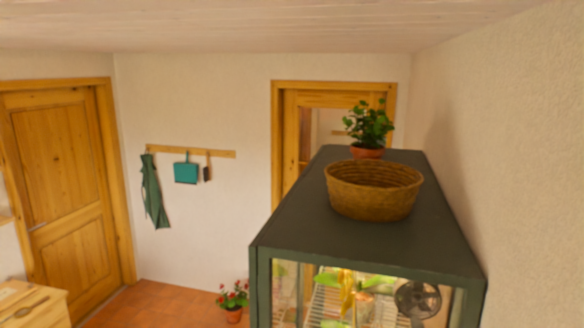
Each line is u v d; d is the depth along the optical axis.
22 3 0.503
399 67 2.398
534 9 0.491
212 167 3.014
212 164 3.006
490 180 0.611
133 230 3.419
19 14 0.621
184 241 3.319
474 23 0.681
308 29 0.828
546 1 0.446
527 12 0.514
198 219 3.204
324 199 0.900
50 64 2.417
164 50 2.311
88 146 2.934
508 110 0.555
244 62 2.682
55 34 1.065
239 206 3.048
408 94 2.396
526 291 0.444
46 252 2.630
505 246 0.522
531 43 0.491
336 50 2.017
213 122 2.893
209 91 2.827
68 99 2.704
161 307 3.172
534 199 0.443
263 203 2.976
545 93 0.438
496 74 0.627
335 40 1.192
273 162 2.831
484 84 0.693
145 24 0.758
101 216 3.151
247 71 2.695
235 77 2.735
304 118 4.474
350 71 2.491
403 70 2.396
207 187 3.083
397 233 0.722
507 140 0.549
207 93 2.836
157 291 3.394
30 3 0.502
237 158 2.925
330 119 4.955
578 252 0.343
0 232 2.181
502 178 0.556
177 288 3.442
